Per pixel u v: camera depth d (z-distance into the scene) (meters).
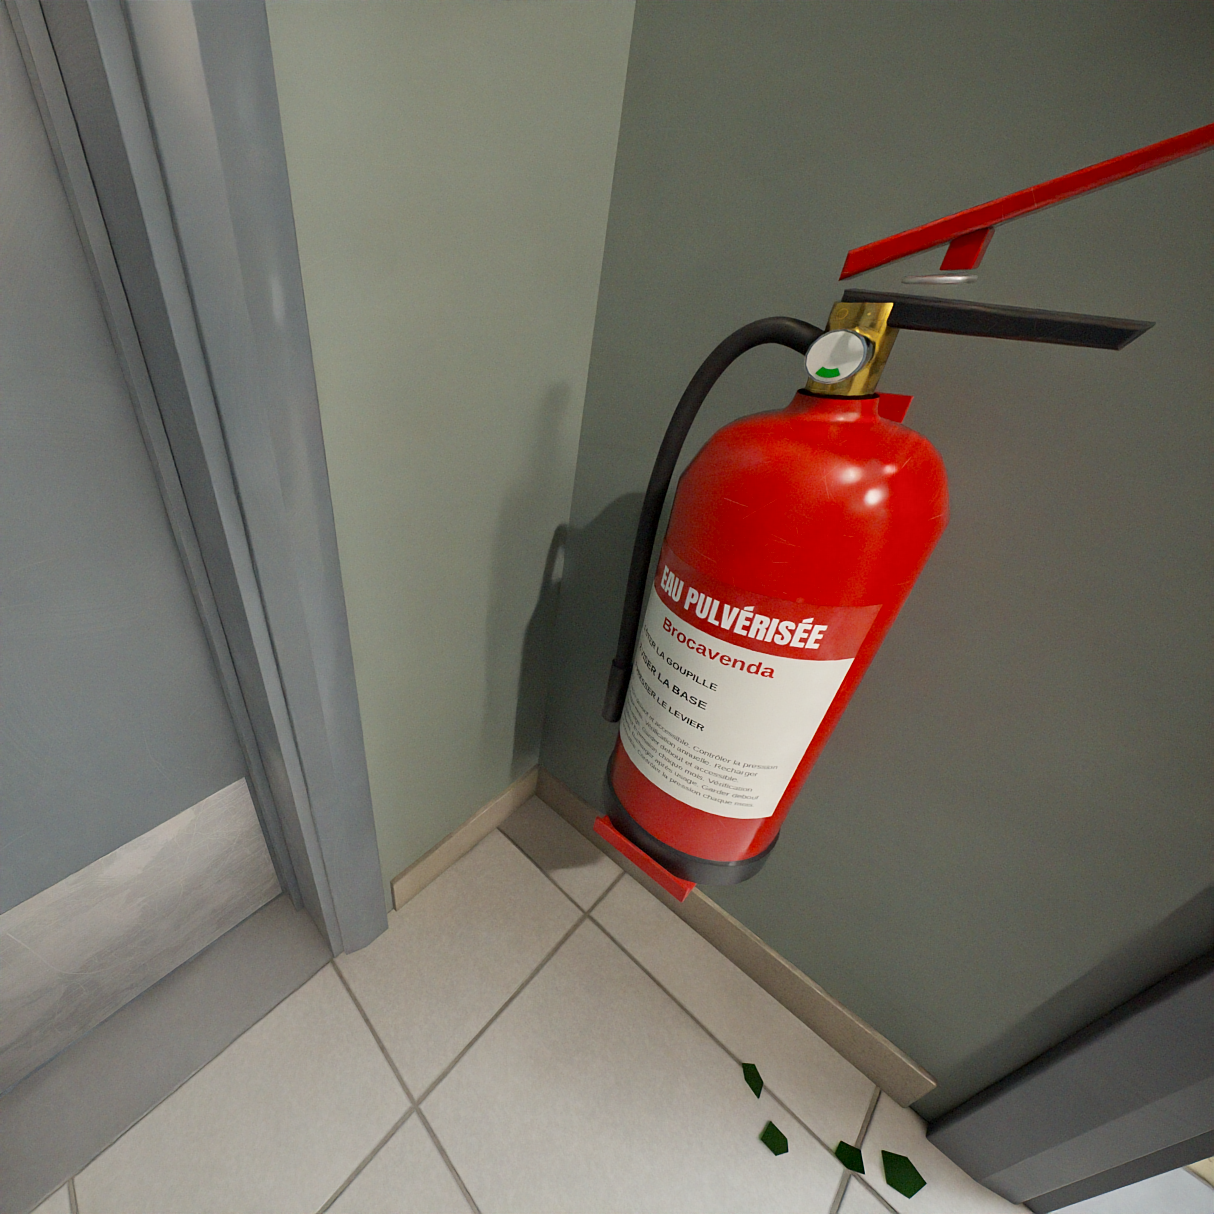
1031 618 0.340
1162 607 0.297
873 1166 0.500
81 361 0.353
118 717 0.472
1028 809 0.375
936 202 0.310
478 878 0.753
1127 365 0.278
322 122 0.291
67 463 0.371
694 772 0.394
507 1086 0.559
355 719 0.486
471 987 0.638
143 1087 0.569
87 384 0.361
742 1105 0.539
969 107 0.288
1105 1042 0.375
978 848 0.408
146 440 0.385
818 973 0.564
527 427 0.502
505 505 0.528
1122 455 0.289
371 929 0.670
